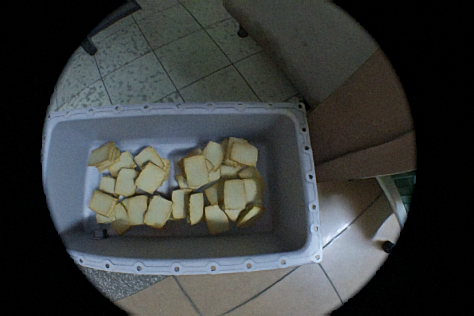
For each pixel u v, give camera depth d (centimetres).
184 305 36.2
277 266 25.4
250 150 39.0
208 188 39.8
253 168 41.5
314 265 39.3
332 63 27.7
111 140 41.5
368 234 41.3
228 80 49.7
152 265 24.1
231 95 48.6
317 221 27.3
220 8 57.0
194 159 35.7
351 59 24.0
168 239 35.7
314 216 27.4
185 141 43.6
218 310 36.2
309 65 32.6
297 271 38.9
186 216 37.3
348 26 20.7
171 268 24.2
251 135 43.2
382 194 43.9
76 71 49.3
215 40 53.0
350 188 44.0
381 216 42.5
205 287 37.5
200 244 32.3
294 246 28.2
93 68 49.5
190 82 49.2
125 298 35.5
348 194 43.6
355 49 22.3
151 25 54.1
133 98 47.4
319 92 34.4
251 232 39.2
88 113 28.6
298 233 30.0
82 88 47.8
